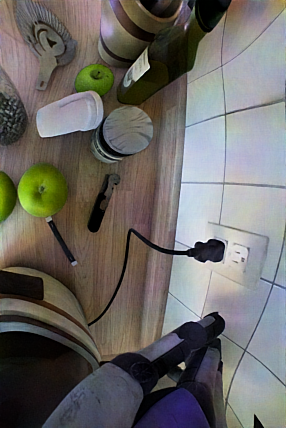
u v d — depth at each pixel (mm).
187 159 354
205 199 310
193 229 335
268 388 168
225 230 263
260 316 197
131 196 416
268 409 169
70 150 347
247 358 195
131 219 423
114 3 215
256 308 204
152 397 87
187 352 130
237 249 239
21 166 307
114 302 433
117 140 259
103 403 75
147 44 262
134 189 417
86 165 366
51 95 302
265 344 177
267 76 180
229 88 244
